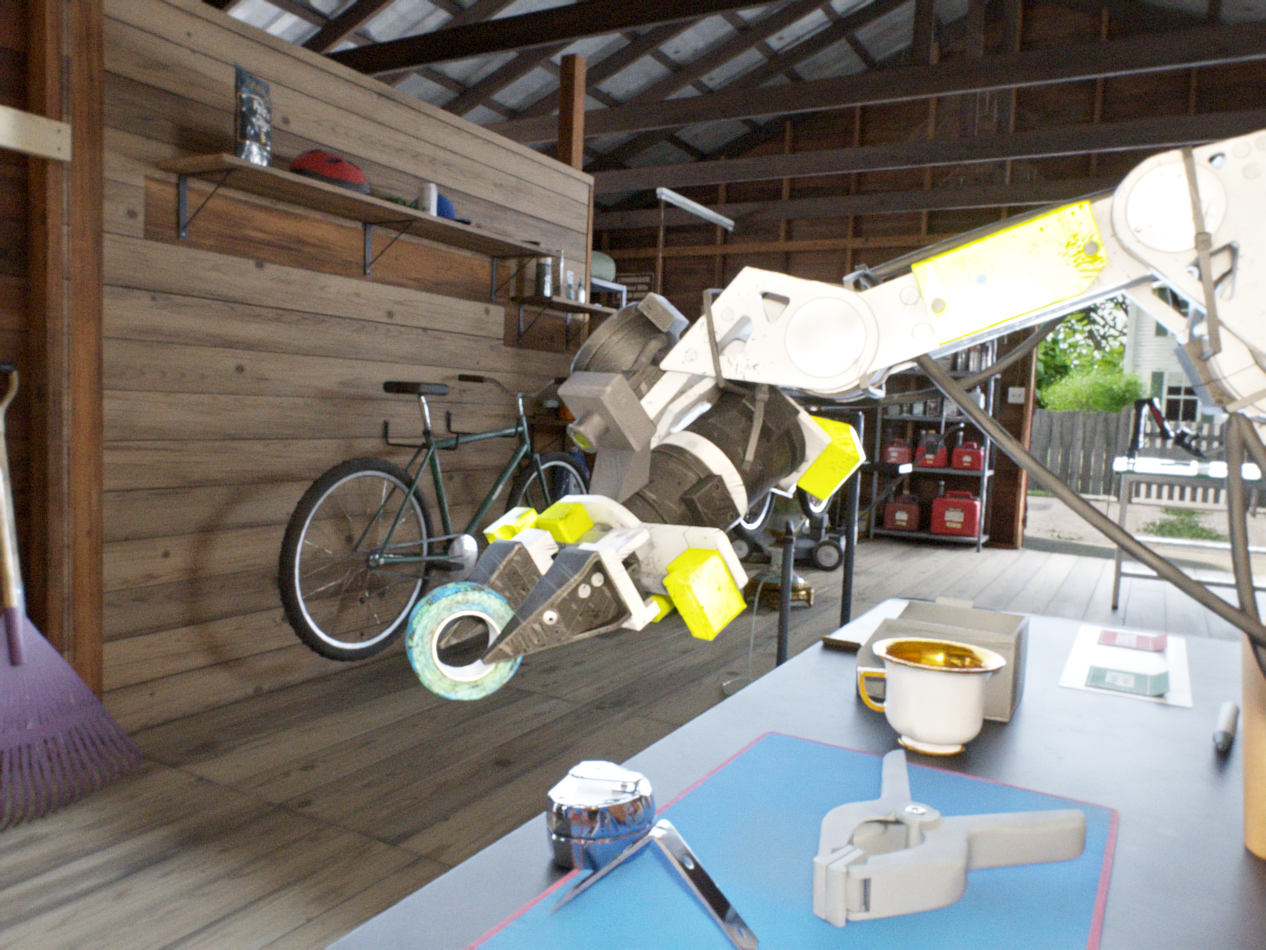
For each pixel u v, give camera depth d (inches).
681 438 18.38
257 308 116.37
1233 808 25.52
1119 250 15.85
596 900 19.13
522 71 243.98
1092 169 277.55
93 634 101.27
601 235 364.46
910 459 294.66
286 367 120.88
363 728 111.00
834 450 19.22
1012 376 294.07
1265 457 15.02
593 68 259.42
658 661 146.02
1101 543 320.71
